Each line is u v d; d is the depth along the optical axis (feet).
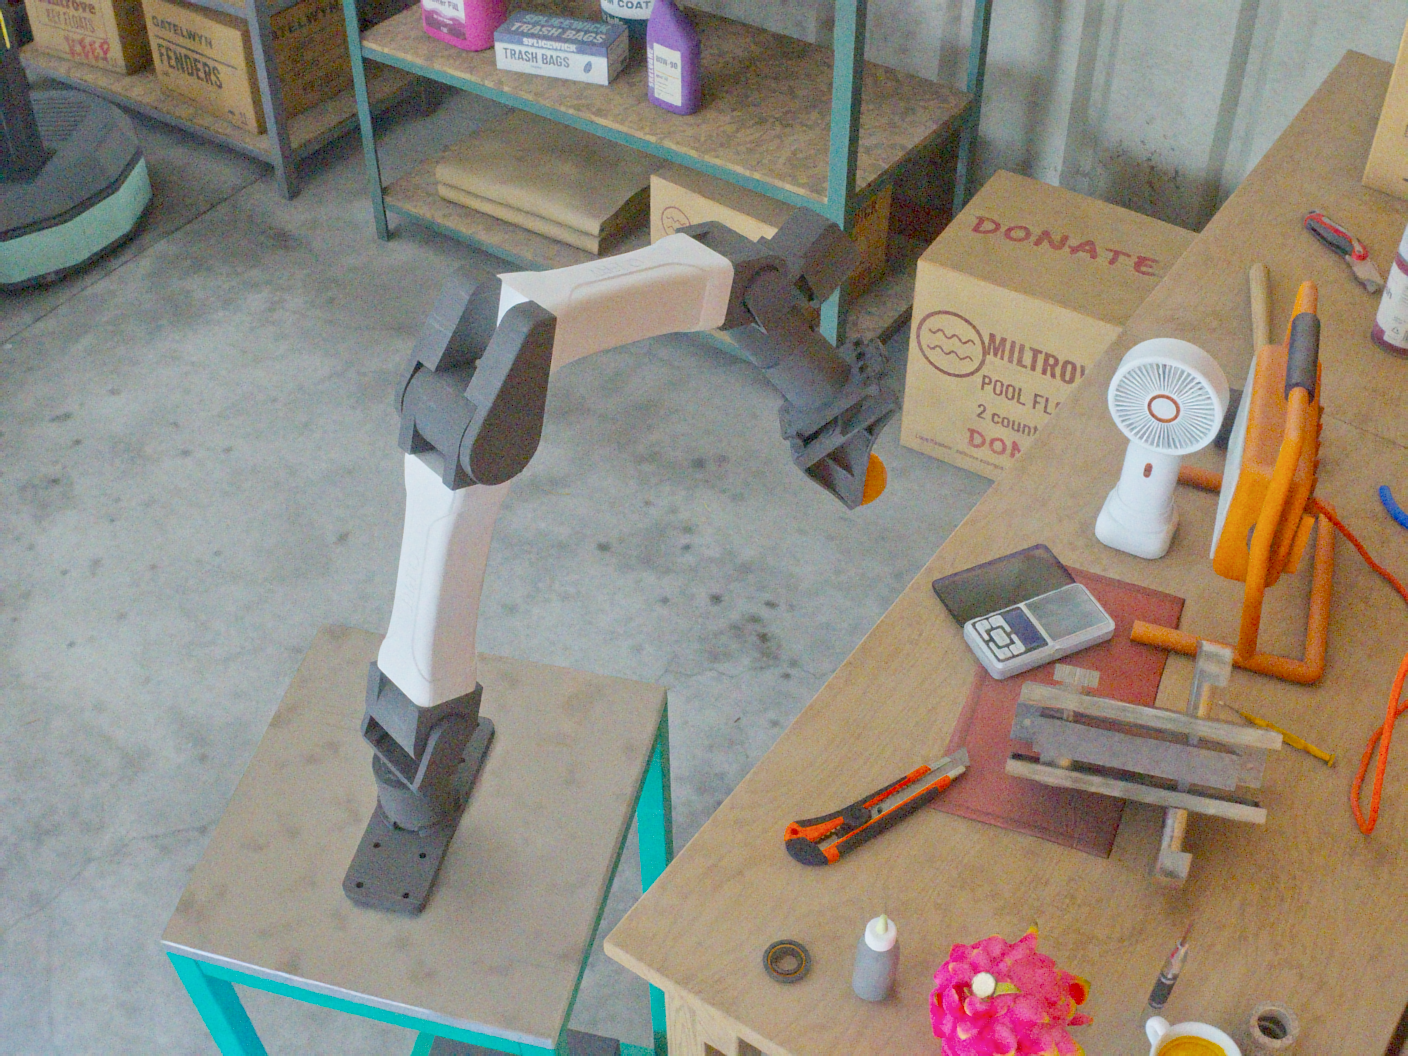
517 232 10.451
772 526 8.947
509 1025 3.655
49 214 10.279
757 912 3.628
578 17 10.139
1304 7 8.493
